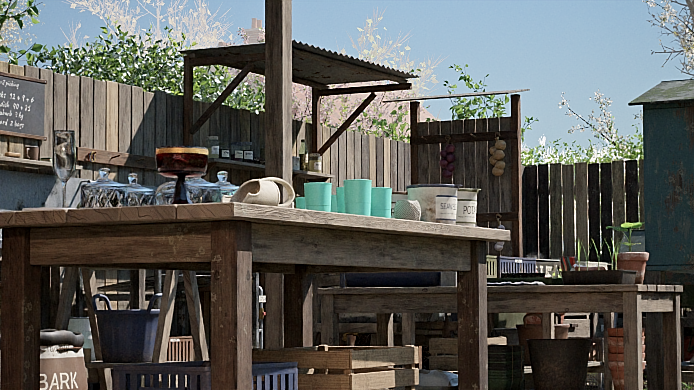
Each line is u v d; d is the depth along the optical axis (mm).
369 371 4913
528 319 10072
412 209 4524
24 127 8964
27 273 3913
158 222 3735
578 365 5697
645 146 6224
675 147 6169
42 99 9112
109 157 9636
